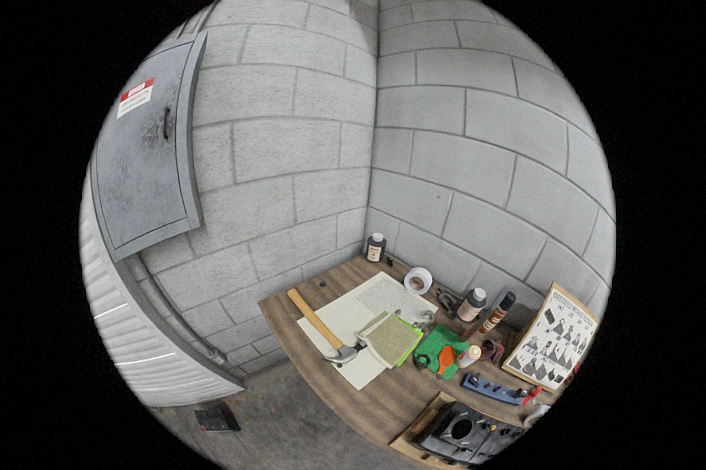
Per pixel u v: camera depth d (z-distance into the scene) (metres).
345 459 0.315
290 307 0.548
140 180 0.160
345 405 0.270
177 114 0.170
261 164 0.472
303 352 0.405
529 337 0.241
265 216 0.558
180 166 0.237
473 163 0.445
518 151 0.299
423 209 0.660
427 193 0.625
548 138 0.183
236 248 0.522
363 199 0.859
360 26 0.348
